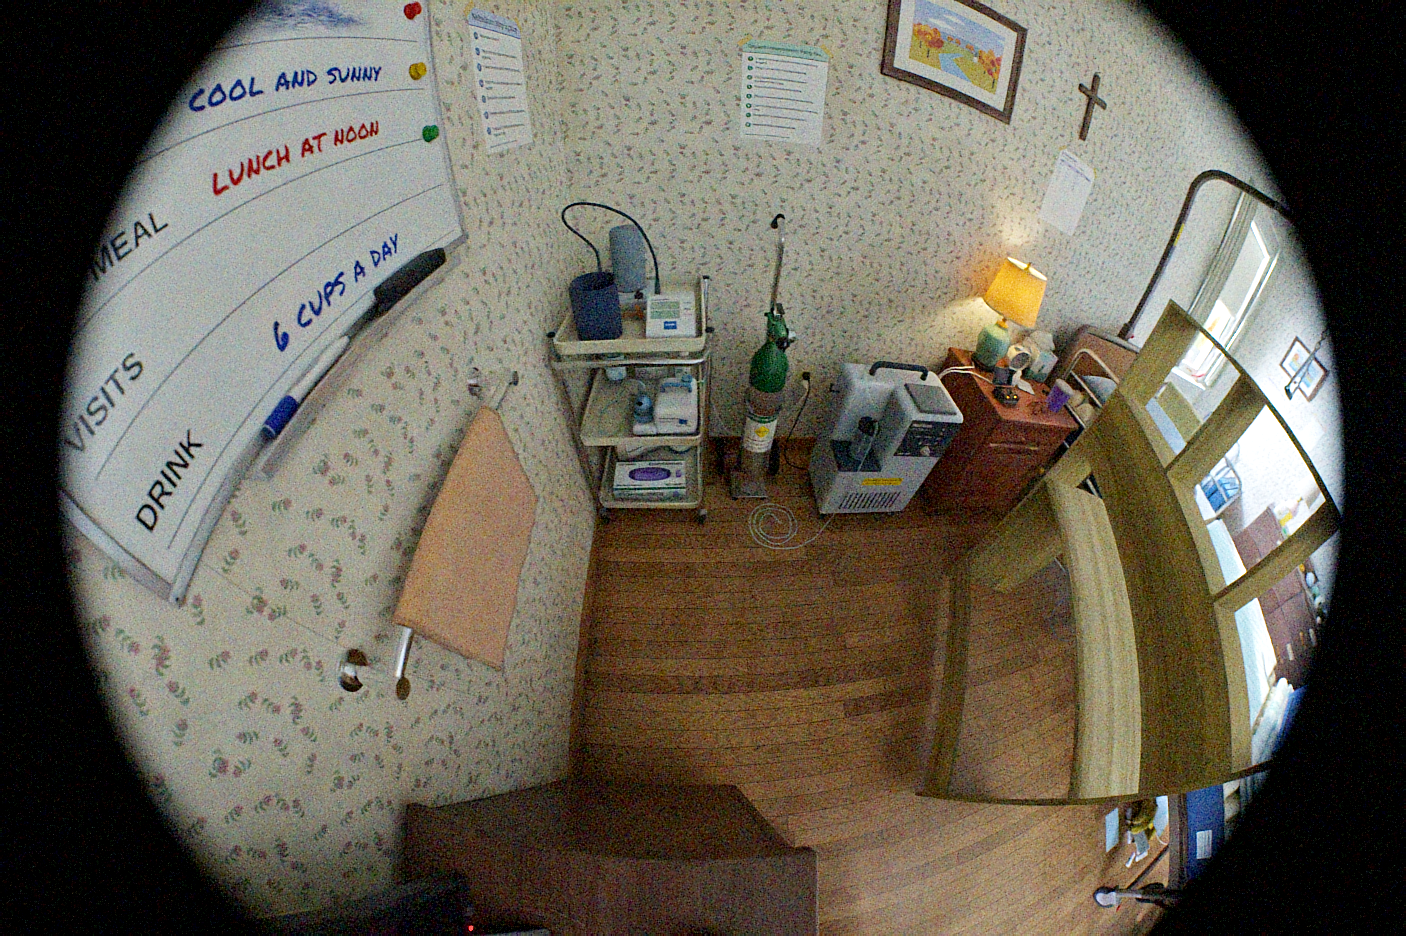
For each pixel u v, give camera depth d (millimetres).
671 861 234
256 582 150
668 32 498
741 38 511
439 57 222
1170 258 576
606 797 549
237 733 88
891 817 726
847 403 1111
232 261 101
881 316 1137
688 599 1218
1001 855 542
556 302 855
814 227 919
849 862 648
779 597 1224
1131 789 236
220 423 119
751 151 756
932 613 1161
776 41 512
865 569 1287
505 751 510
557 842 267
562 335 810
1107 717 362
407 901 97
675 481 1250
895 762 843
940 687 984
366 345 232
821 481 1337
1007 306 876
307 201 151
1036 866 461
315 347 208
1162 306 812
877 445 1181
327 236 189
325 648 212
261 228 117
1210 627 174
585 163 765
